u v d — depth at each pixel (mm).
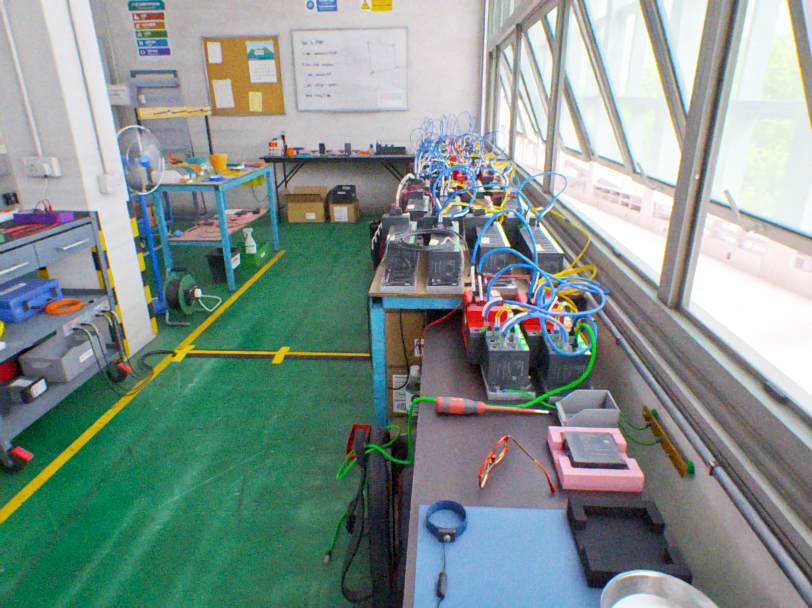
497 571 769
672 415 925
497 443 983
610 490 925
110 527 1803
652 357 1055
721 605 805
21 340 2118
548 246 1640
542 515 871
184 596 1548
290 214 6258
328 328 3349
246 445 2219
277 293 3974
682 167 1059
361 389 2636
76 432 2325
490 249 1654
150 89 5917
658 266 3349
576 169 7627
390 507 1391
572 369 1200
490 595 732
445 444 1055
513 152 3840
